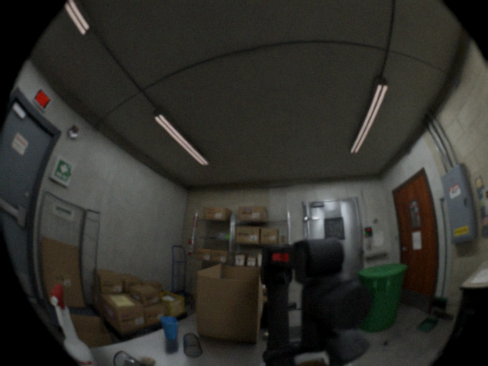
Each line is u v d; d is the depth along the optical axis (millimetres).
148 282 1690
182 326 456
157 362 163
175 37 733
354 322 103
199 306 481
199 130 1780
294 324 555
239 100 1377
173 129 1620
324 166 2531
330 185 2860
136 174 2114
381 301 1024
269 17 652
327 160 2343
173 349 267
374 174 2696
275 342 254
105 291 881
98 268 1119
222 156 2342
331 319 110
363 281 1360
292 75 1097
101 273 996
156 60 881
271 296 346
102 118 1323
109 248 1406
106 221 1463
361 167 2488
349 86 1100
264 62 1002
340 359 70
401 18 323
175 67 985
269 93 1292
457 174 634
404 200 1792
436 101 813
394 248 1918
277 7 576
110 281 1009
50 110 537
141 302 1075
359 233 2272
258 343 398
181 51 858
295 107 1429
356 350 74
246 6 576
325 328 140
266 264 401
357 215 2407
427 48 398
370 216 2414
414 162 1507
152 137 1852
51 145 655
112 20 373
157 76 1031
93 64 649
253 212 2565
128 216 1870
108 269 1273
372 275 1262
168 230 2730
